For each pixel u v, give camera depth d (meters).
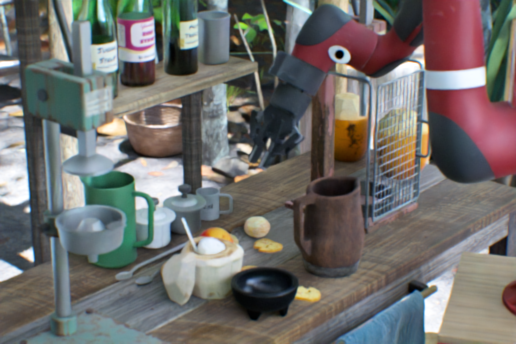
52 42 3.920
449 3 2.110
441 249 2.622
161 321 2.284
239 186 2.911
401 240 2.621
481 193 2.867
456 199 2.833
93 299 2.368
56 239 2.136
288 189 2.893
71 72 2.023
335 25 2.425
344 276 2.456
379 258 2.537
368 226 2.655
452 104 2.139
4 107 6.202
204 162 5.430
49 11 3.886
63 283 2.168
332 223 2.406
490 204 2.805
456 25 2.114
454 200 2.828
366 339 2.369
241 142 5.709
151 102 2.413
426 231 2.665
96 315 2.272
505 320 2.258
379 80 4.640
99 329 2.222
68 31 2.050
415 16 2.373
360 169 3.019
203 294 2.361
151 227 2.471
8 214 4.922
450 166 2.173
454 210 2.773
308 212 2.432
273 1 7.332
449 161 2.168
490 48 5.146
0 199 5.068
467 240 2.729
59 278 2.163
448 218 2.730
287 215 2.748
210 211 2.711
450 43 2.120
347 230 2.415
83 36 1.949
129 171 5.364
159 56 6.374
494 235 2.824
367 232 2.648
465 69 2.127
